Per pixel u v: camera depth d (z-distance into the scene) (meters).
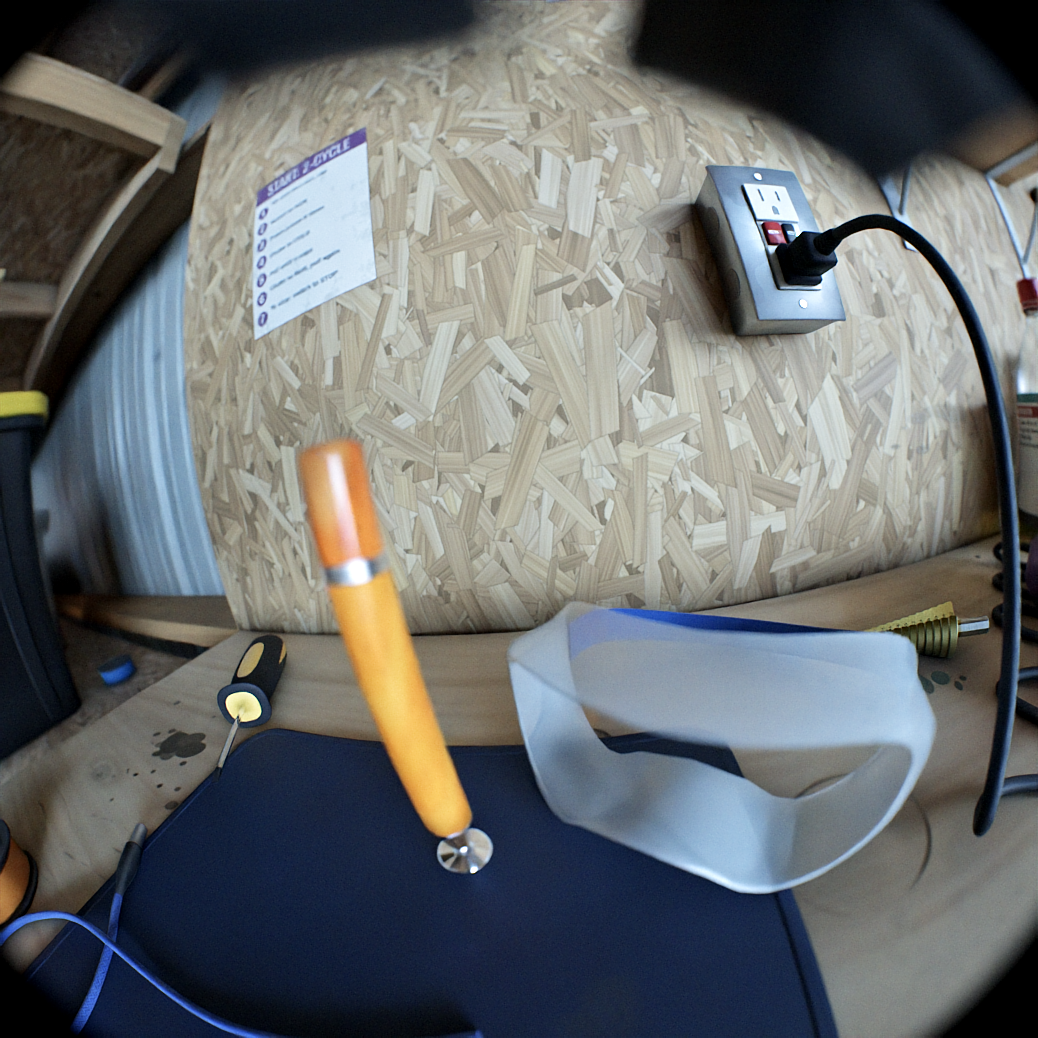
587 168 0.208
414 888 0.086
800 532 0.235
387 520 0.299
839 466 0.217
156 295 0.494
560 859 0.094
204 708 0.202
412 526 0.296
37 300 0.296
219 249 0.282
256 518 0.332
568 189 0.216
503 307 0.247
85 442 0.666
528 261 0.236
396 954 0.059
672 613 0.213
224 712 0.176
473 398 0.265
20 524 0.193
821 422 0.215
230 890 0.069
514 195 0.225
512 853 0.100
